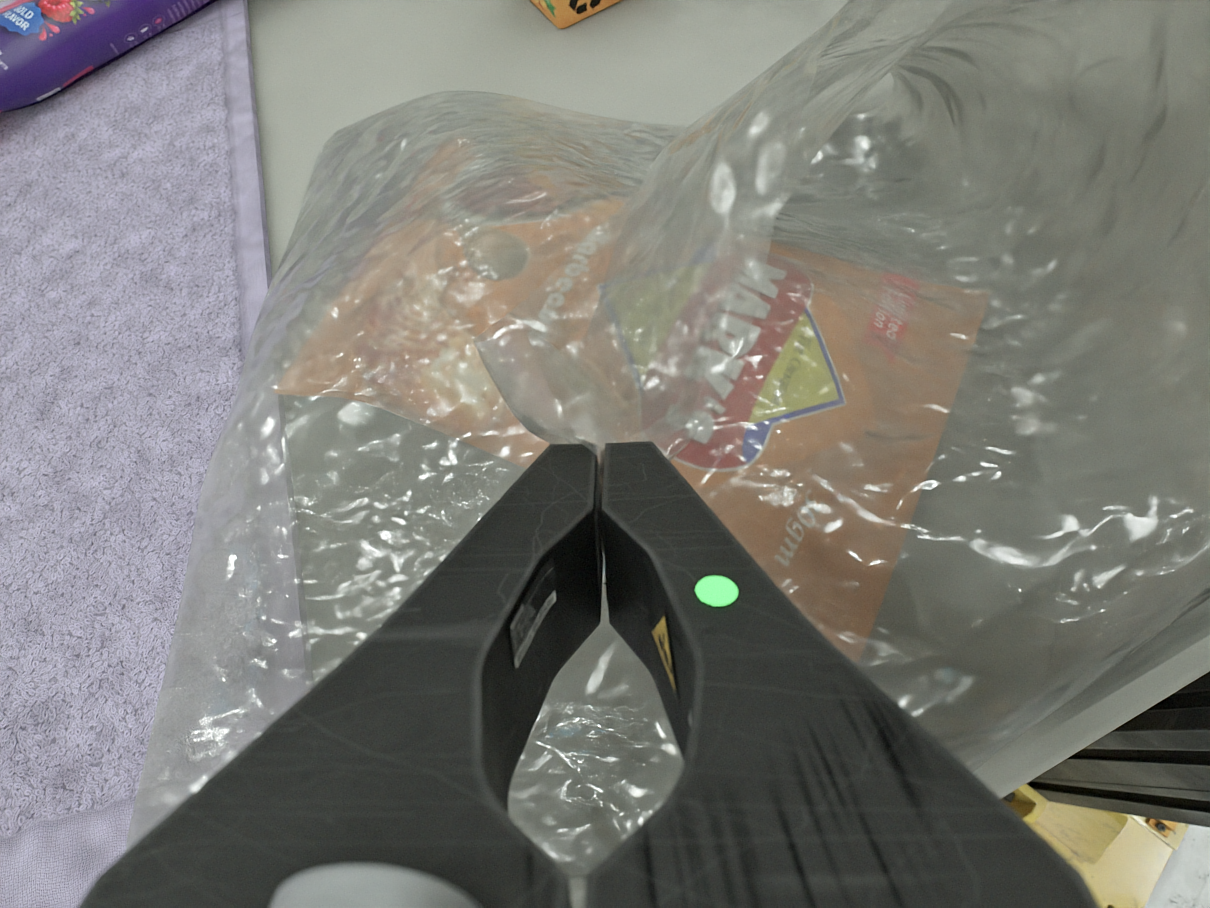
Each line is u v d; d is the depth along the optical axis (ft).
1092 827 1.299
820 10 0.927
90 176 0.894
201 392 0.727
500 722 0.273
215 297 0.783
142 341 0.765
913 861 0.181
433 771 0.210
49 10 0.891
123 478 0.690
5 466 0.709
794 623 0.258
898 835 0.187
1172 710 0.858
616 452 0.376
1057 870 0.177
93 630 0.622
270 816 0.199
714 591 0.274
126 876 0.186
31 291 0.814
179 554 0.648
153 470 0.690
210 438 0.701
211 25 1.016
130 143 0.915
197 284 0.794
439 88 0.929
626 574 0.329
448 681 0.241
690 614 0.264
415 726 0.225
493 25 0.978
